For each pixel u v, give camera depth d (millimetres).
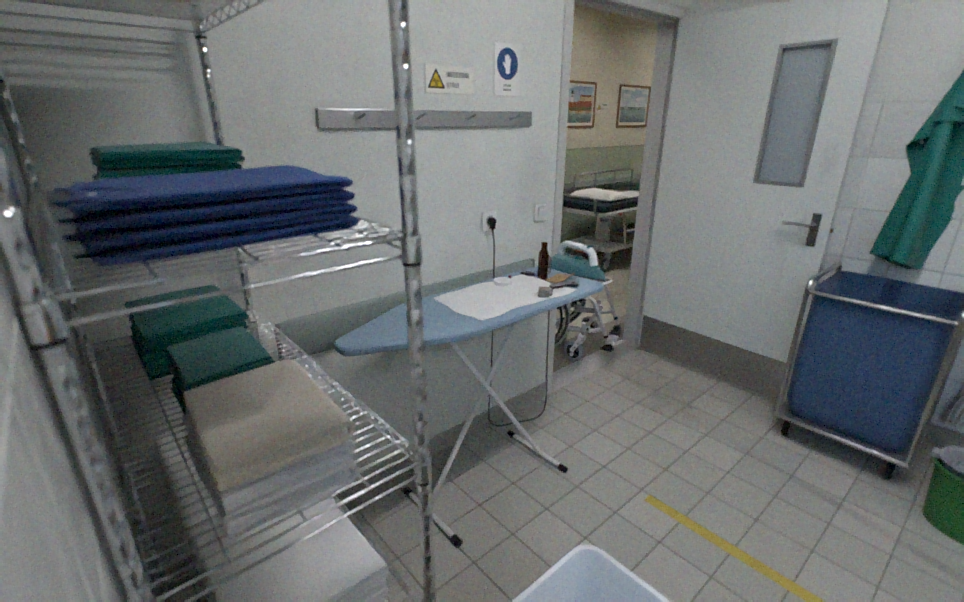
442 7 1751
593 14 5000
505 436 2476
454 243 2081
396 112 638
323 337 1763
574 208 5081
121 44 1206
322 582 864
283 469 714
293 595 841
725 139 2665
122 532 544
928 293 2236
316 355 1790
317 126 1572
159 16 1194
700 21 2630
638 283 3351
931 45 2108
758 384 2822
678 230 2999
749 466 2260
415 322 741
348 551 924
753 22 2436
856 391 2156
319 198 671
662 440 2444
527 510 2006
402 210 683
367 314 1861
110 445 1399
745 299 2773
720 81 2619
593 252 2110
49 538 307
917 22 2124
